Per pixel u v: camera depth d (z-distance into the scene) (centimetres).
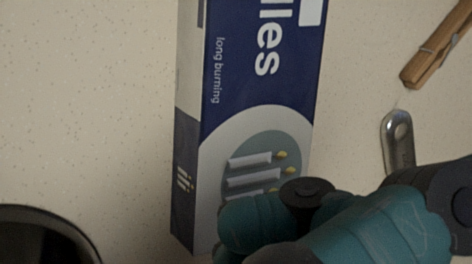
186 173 25.9
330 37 30.0
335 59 30.7
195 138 24.8
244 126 25.6
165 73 25.3
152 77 25.0
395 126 34.2
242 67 24.5
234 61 24.1
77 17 22.3
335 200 13.6
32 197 23.7
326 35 29.8
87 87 23.5
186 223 26.6
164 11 24.3
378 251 9.3
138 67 24.4
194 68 23.9
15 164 22.9
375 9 31.1
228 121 25.0
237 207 14.0
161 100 25.6
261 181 27.3
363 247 9.3
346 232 9.4
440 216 9.8
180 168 26.3
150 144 26.0
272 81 25.6
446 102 37.5
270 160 27.2
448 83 36.9
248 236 13.7
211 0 22.5
